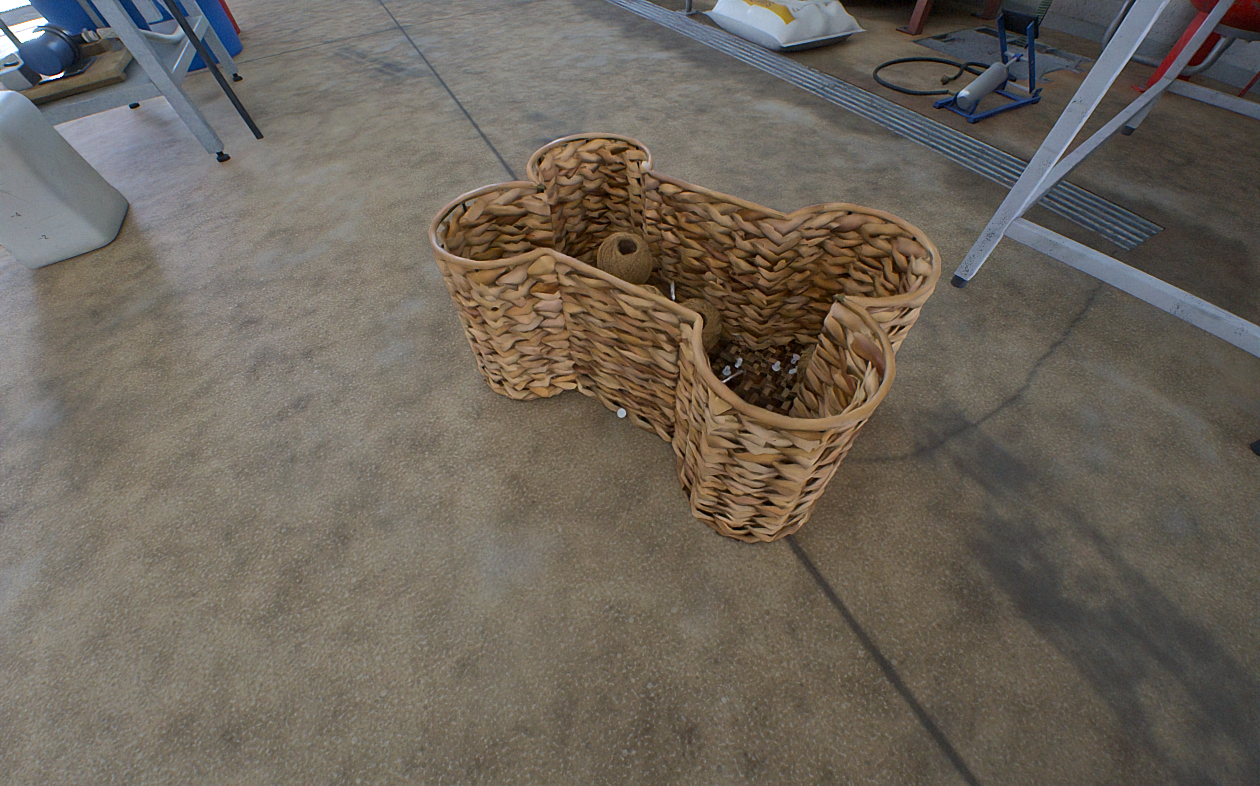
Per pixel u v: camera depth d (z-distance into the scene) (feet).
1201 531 1.518
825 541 1.561
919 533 1.565
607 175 2.032
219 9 5.267
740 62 4.513
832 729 1.238
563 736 1.250
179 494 1.747
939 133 3.487
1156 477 1.651
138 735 1.255
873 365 1.163
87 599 1.499
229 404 2.022
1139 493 1.616
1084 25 4.877
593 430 1.872
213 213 3.092
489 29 5.622
